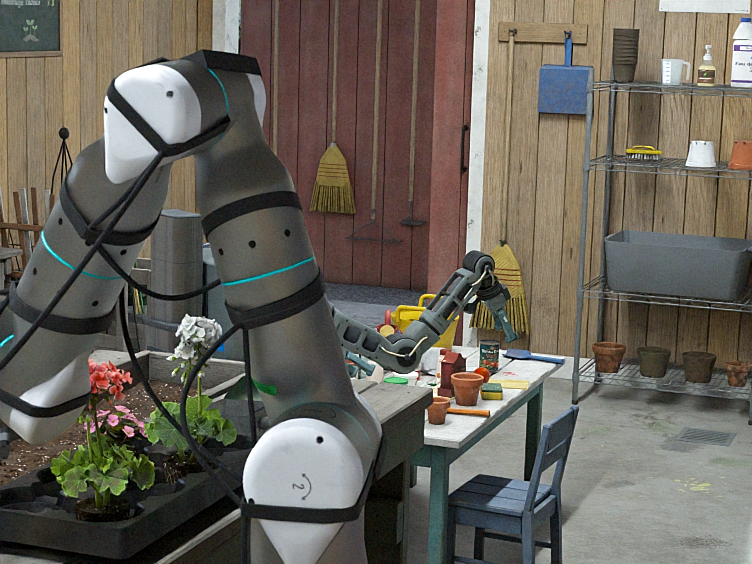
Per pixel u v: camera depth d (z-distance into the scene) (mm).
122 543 2197
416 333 3956
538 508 4573
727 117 6953
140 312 6804
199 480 2427
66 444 3073
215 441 2694
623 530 5234
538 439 5441
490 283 4027
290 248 1629
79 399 1759
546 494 4674
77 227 1623
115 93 1554
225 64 1632
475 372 4960
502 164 7361
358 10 9519
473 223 7450
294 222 1638
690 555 5007
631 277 6778
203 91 1575
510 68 7194
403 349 3935
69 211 1628
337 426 1596
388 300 9298
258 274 1621
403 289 9682
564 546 5059
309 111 9735
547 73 7135
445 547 4520
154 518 2275
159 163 1567
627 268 6774
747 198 6975
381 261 9717
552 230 7322
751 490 5721
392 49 9477
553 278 7355
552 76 7131
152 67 1557
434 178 7674
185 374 2499
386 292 9562
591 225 7250
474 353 5499
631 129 7116
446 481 4473
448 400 4516
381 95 9547
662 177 7098
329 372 1658
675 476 5870
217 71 1618
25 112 6482
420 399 3272
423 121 9475
